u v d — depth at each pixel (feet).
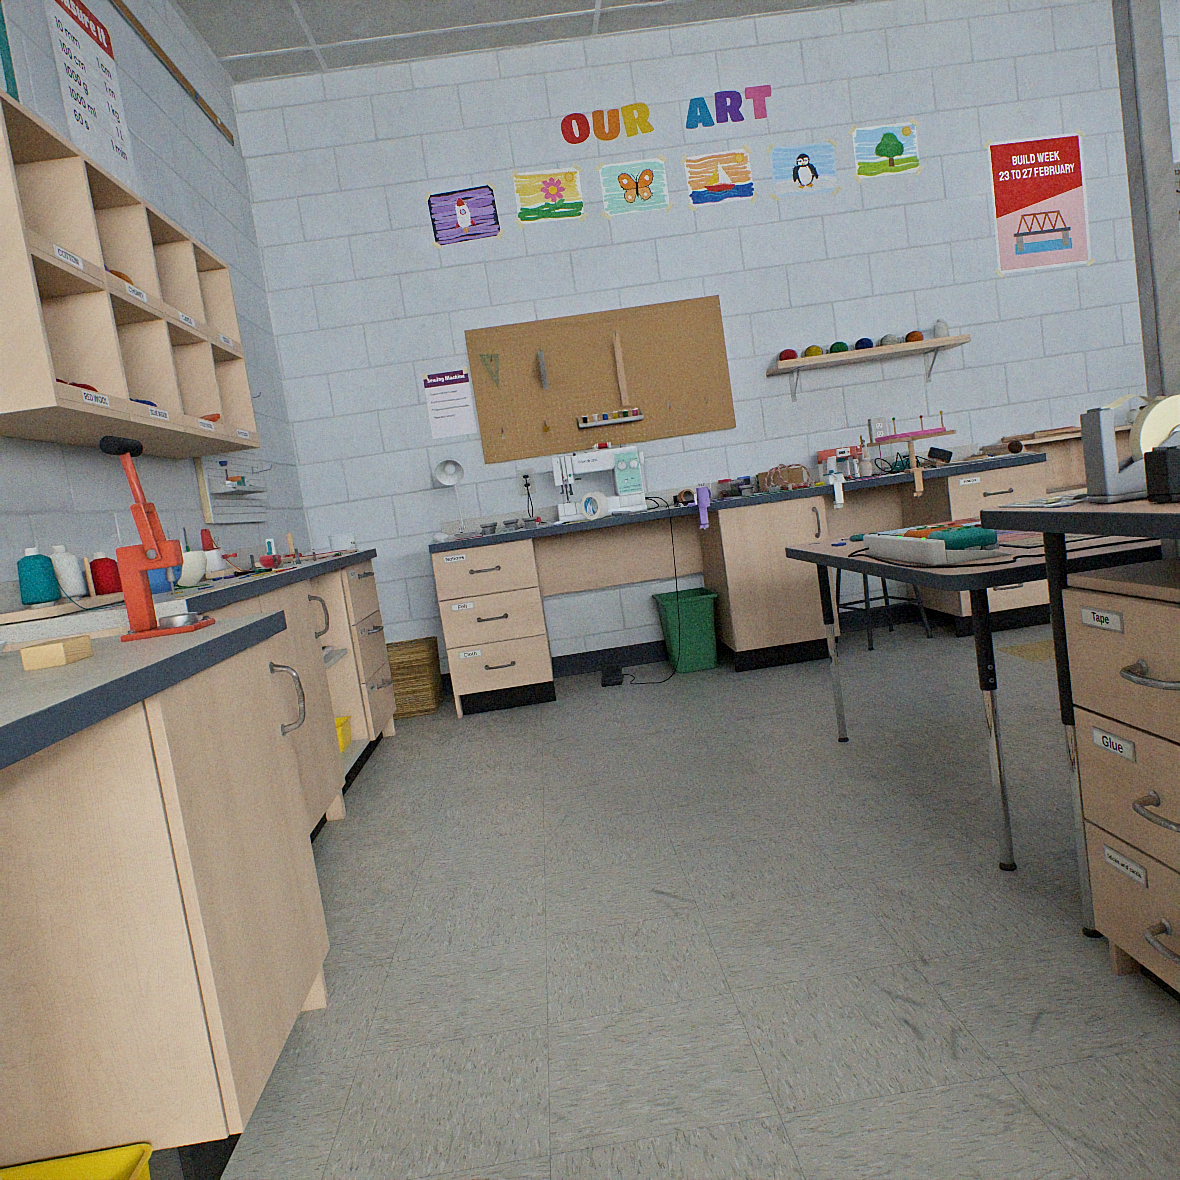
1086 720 4.419
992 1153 3.582
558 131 13.929
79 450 7.391
